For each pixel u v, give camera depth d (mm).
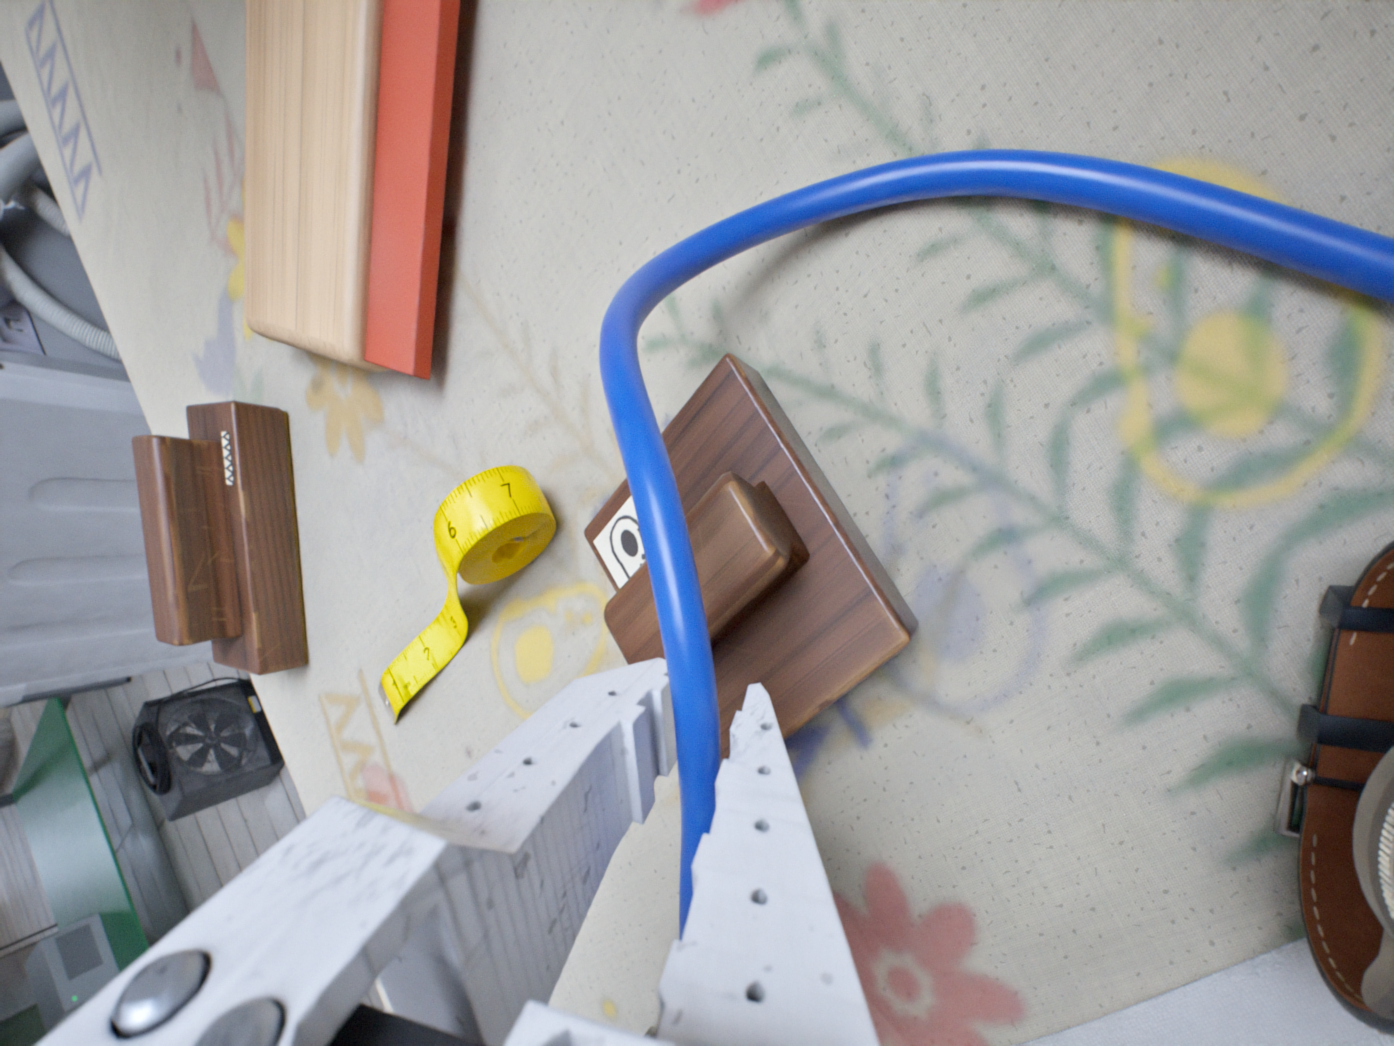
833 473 163
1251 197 112
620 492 167
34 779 2594
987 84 135
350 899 51
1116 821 142
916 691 160
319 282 218
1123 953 145
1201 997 138
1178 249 123
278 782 2052
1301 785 125
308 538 284
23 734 3321
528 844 70
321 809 61
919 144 143
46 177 716
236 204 277
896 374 152
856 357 156
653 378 185
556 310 199
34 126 364
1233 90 117
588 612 210
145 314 330
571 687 100
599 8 178
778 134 158
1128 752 139
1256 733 128
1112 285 129
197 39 274
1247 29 115
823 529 142
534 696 227
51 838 2589
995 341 141
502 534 186
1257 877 131
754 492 132
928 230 145
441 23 186
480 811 74
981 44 135
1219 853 133
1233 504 125
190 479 256
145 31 293
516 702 232
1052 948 152
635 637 140
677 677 90
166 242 310
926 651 157
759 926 59
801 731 177
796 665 149
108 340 659
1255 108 116
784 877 65
